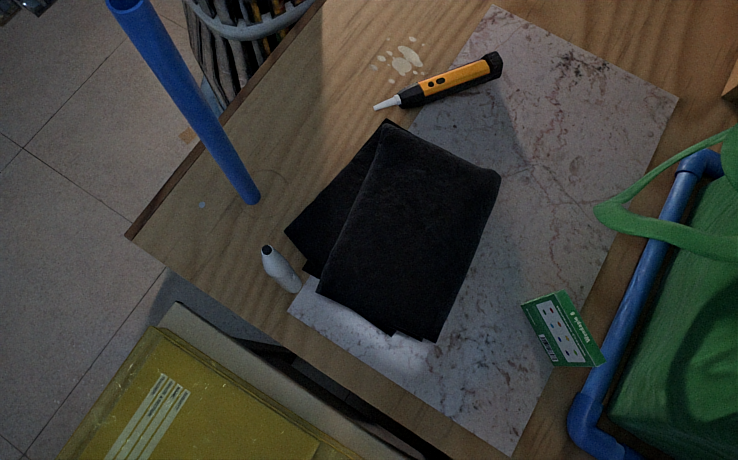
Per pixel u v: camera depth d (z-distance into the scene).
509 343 0.515
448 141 0.591
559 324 0.451
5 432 1.162
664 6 0.665
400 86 0.617
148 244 0.546
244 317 0.522
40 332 1.240
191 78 0.328
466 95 0.612
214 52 0.899
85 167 1.391
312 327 0.518
